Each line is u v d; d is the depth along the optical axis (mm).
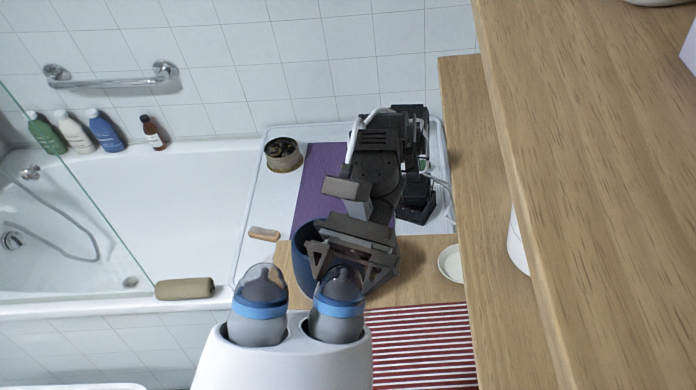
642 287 224
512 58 342
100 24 1767
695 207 249
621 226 246
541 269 234
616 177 266
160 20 1745
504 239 629
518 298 575
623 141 282
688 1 356
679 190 256
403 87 1895
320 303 679
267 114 2003
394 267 658
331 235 693
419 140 1121
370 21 1716
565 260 236
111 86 1837
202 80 1903
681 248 235
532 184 268
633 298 221
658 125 287
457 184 697
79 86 1843
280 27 1742
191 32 1770
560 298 224
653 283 225
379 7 1682
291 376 642
